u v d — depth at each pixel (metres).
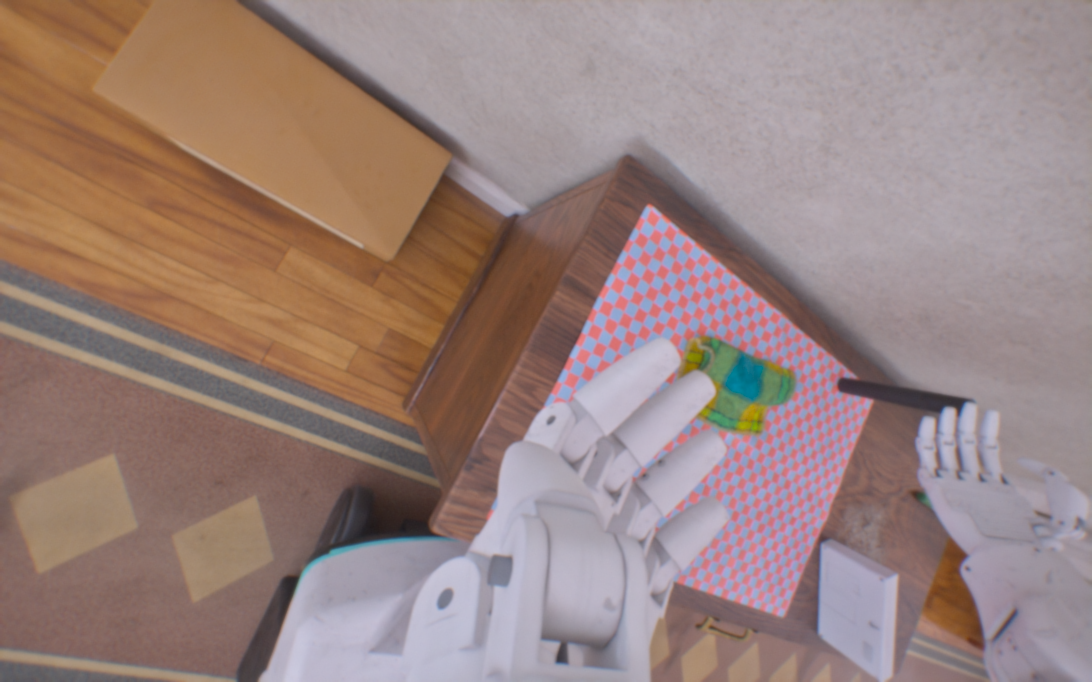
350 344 0.870
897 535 0.808
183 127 0.603
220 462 0.797
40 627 0.717
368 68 0.676
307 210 0.672
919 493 0.815
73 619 0.733
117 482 0.740
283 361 0.826
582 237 0.492
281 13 0.647
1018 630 0.352
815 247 0.554
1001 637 0.376
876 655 0.646
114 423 0.731
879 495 0.772
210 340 0.777
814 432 0.682
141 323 0.734
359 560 0.654
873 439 0.749
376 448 0.906
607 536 0.051
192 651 0.806
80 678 0.744
